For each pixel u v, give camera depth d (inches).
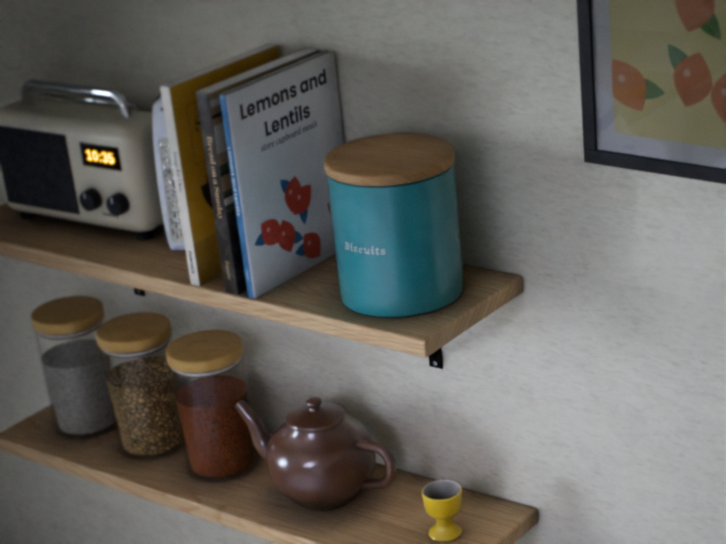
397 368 82.83
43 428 92.01
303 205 76.65
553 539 81.69
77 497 103.39
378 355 83.20
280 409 89.07
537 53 70.35
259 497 83.77
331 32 76.21
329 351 85.07
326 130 76.97
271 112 73.45
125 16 83.33
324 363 85.65
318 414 80.81
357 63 76.11
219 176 73.00
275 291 75.70
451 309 72.72
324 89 76.25
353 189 69.90
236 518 82.19
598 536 79.92
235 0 78.71
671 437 74.90
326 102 76.56
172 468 87.01
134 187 80.70
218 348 83.50
